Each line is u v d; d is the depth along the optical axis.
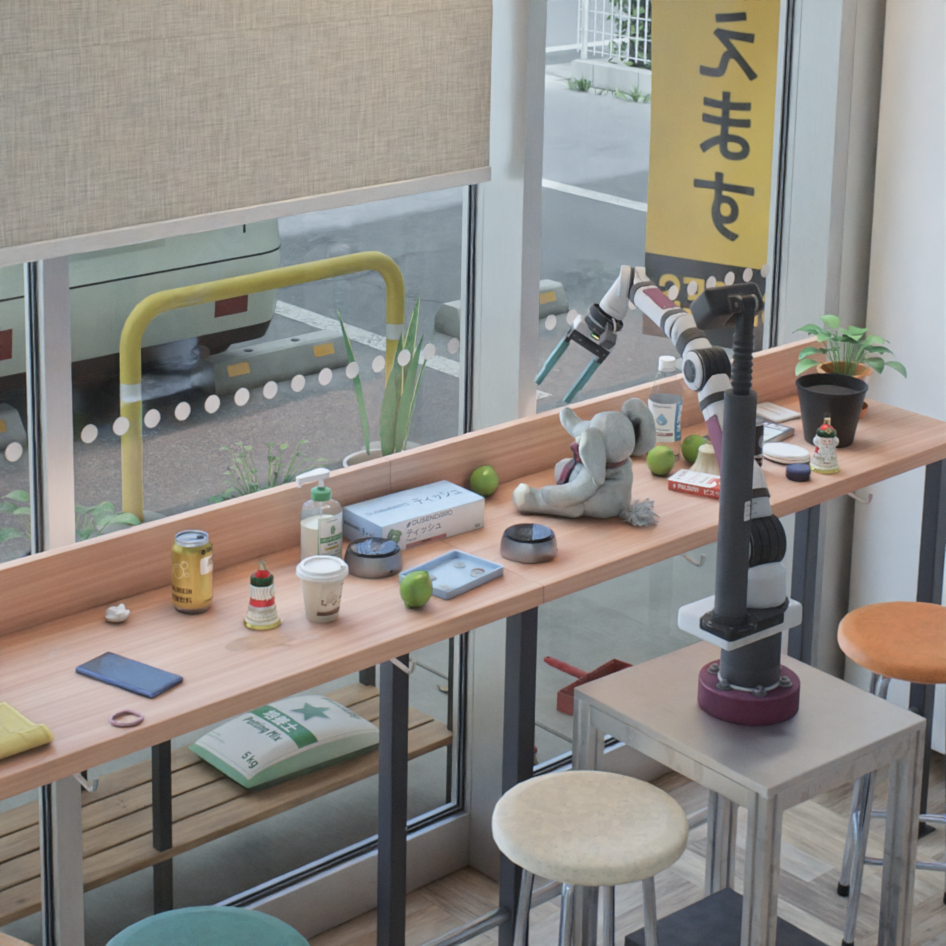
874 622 4.077
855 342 4.372
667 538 3.754
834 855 4.451
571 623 5.571
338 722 4.454
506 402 4.098
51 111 3.333
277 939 2.980
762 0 5.013
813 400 4.214
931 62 4.518
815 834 4.534
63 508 3.535
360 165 3.785
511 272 4.037
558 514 3.836
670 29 5.161
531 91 3.949
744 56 5.064
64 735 2.986
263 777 4.295
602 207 10.381
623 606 5.685
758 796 3.305
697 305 3.346
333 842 4.463
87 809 4.219
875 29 4.630
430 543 3.709
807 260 4.702
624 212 10.284
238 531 3.589
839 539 4.880
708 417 3.565
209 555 3.388
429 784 4.714
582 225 10.001
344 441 6.948
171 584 3.405
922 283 4.614
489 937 4.125
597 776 3.459
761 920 3.329
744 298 3.301
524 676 3.591
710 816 3.900
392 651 3.324
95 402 7.291
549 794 3.398
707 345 3.609
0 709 3.036
